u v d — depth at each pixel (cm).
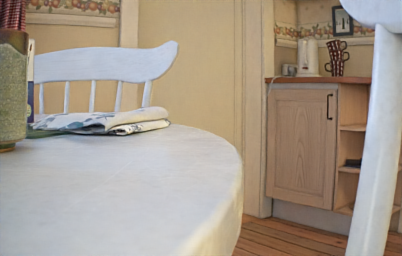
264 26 258.2
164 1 231.8
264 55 259.6
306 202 239.8
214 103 259.9
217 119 262.3
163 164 25.7
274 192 259.7
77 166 24.4
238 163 26.4
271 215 275.9
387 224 19.8
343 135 222.8
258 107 264.8
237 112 272.1
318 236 229.5
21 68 29.7
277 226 251.5
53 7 175.2
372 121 20.3
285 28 274.3
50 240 11.5
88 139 39.2
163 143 36.6
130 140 38.7
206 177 21.7
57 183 19.5
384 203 19.6
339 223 231.5
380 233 19.6
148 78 104.9
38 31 171.8
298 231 240.3
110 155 29.1
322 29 265.0
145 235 12.5
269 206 271.5
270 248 213.8
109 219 14.0
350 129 214.5
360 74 244.6
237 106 271.8
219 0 257.4
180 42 240.9
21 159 26.3
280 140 254.4
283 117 251.7
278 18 269.4
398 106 19.8
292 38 279.4
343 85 220.1
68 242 11.5
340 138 220.9
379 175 19.7
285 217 264.7
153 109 51.4
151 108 51.7
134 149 32.5
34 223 13.0
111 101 198.2
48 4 173.4
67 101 114.0
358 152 235.1
